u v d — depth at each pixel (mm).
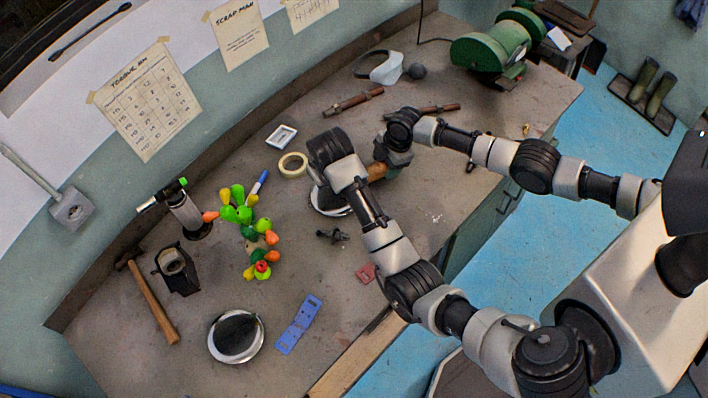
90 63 623
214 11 719
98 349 1076
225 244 1072
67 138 728
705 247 319
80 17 615
